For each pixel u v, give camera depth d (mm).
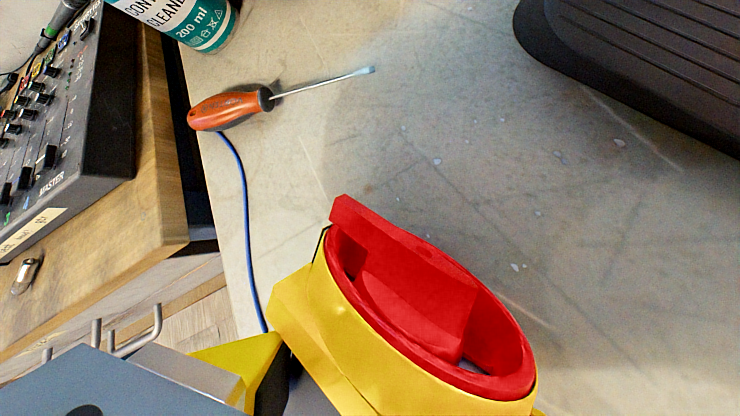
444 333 85
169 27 235
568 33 105
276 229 169
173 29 238
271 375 79
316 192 164
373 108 164
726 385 78
